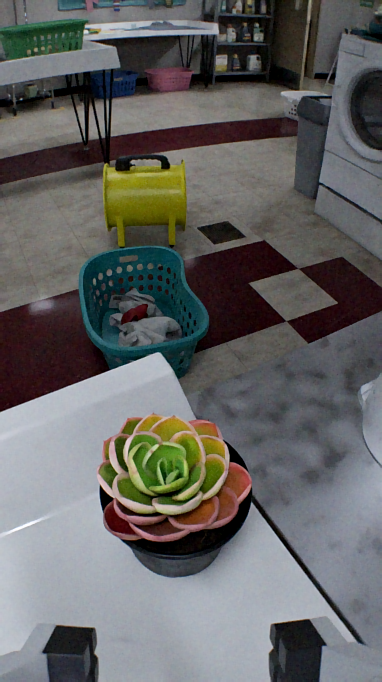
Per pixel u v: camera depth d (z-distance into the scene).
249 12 5.084
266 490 0.446
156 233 2.407
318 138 2.504
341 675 0.077
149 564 0.330
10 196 2.788
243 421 0.511
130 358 1.449
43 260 2.203
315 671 0.082
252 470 0.464
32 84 4.418
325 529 0.413
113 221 2.166
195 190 2.836
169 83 5.088
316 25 5.864
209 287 2.050
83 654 0.082
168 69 5.271
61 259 2.209
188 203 2.689
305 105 2.472
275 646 0.093
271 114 4.413
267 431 0.501
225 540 0.286
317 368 0.575
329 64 6.427
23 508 0.374
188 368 1.652
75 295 1.991
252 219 2.555
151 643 0.307
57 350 1.731
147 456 0.302
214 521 0.281
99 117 4.198
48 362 1.683
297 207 2.701
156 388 0.411
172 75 5.024
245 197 2.777
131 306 1.790
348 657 0.076
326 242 2.392
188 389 1.601
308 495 0.441
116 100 4.770
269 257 2.253
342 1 5.691
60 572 0.347
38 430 0.368
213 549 0.282
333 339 0.616
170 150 3.415
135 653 0.300
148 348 1.395
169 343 1.411
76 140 3.635
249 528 0.383
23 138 3.748
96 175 3.020
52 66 2.343
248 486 0.304
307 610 0.326
